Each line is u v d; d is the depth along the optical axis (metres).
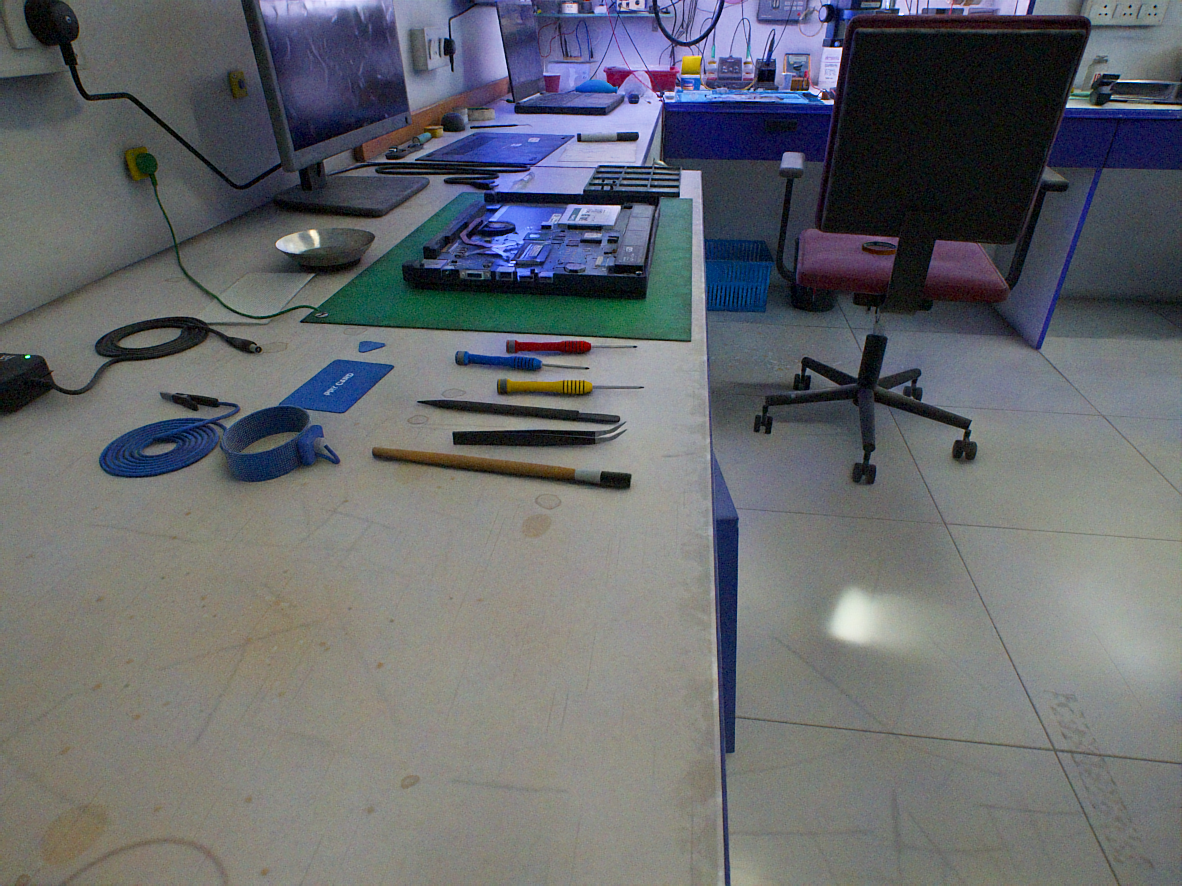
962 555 1.583
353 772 0.281
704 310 0.710
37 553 0.394
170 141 0.890
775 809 1.082
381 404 0.542
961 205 1.498
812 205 2.933
